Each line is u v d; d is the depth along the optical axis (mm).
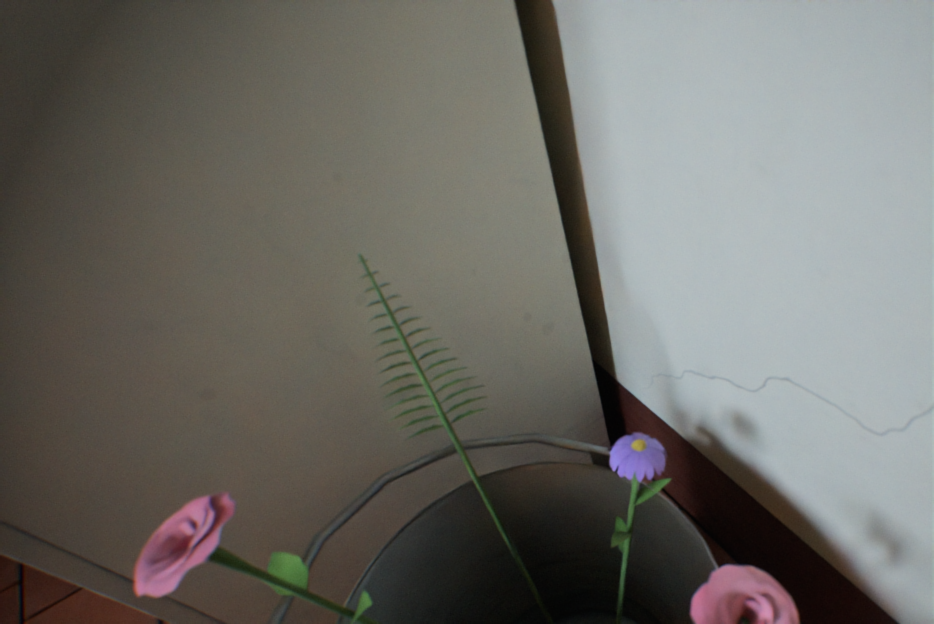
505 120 366
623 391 635
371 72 302
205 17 249
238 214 300
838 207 260
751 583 287
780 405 393
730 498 559
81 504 335
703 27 265
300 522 451
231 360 342
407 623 423
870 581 429
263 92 277
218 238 301
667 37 286
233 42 259
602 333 587
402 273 382
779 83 249
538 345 510
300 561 332
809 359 339
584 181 438
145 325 302
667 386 529
